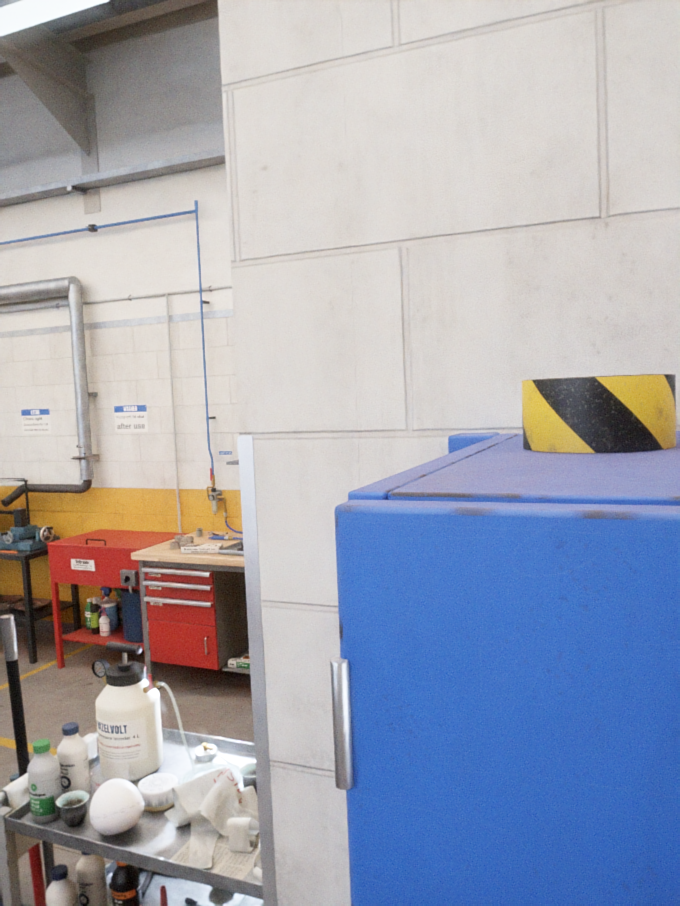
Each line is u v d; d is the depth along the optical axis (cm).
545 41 68.7
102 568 480.4
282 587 84.9
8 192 539.4
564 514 28.3
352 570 31.9
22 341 568.8
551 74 68.8
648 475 35.3
